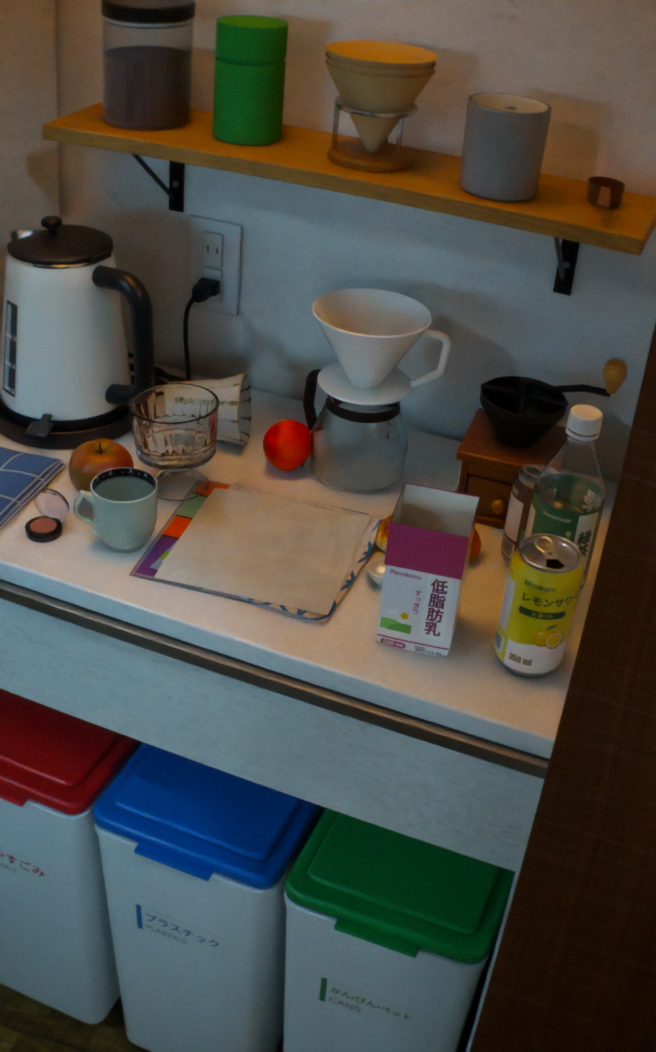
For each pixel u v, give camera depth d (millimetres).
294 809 1373
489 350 1358
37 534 1173
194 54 1308
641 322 1272
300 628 1097
